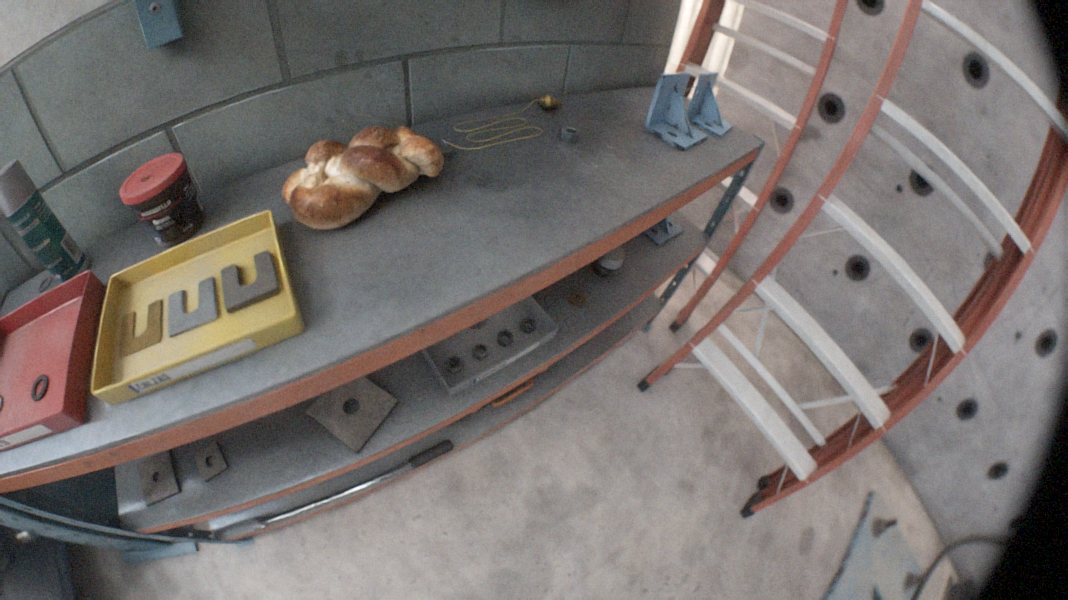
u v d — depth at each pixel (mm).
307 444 528
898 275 331
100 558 497
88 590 381
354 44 466
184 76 362
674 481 819
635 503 793
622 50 737
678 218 962
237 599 562
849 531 423
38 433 164
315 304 320
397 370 641
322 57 455
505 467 925
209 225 407
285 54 425
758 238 1268
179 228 370
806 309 1074
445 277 344
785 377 1000
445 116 639
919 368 281
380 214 414
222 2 327
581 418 1023
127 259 362
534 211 417
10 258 300
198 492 432
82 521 243
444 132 567
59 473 173
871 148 626
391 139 437
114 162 366
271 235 386
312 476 487
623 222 403
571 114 637
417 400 598
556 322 713
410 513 826
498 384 618
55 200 325
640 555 668
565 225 398
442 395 605
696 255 969
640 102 726
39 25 182
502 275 345
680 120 584
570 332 694
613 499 815
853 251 802
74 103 278
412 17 477
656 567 628
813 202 523
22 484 143
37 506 186
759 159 1147
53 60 224
